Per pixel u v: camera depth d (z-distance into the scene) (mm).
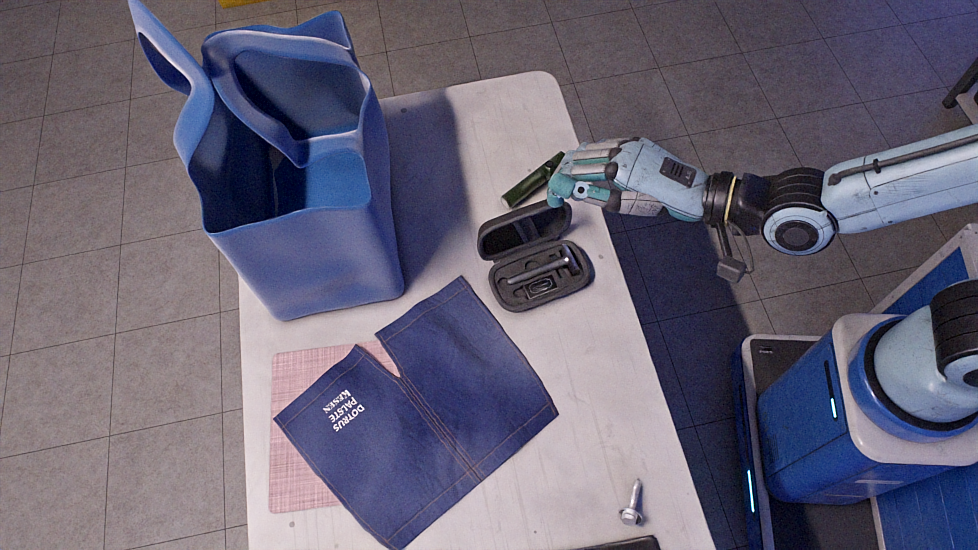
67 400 1761
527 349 990
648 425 932
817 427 1155
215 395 1754
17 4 2495
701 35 2287
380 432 933
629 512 847
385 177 946
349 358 988
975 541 1067
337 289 983
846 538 1370
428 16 2376
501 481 904
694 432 1665
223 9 2434
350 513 892
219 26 2393
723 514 1573
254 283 906
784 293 1830
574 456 916
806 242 696
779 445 1328
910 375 939
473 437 930
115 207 2044
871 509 1394
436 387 963
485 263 1059
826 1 2343
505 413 940
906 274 1843
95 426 1726
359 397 955
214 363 1795
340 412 948
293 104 1111
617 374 967
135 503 1632
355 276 959
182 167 2105
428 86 2223
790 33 2277
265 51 850
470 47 2298
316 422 945
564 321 1009
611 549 852
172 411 1738
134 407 1746
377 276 965
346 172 1147
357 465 914
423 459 915
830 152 2042
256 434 946
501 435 926
